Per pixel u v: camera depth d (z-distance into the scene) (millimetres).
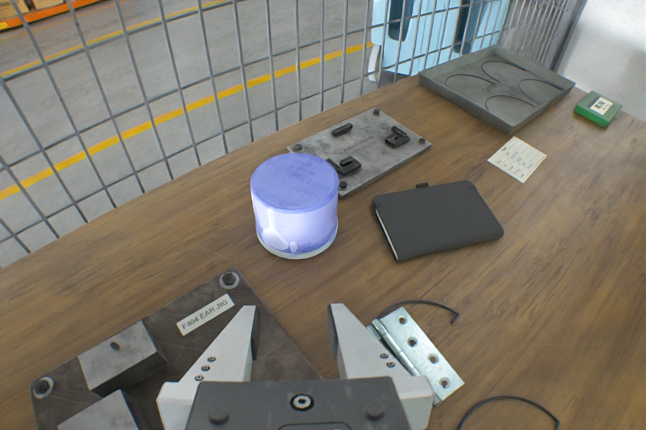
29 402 296
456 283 392
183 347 333
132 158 1792
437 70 700
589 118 624
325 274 404
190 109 2083
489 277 396
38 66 348
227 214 464
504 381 315
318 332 358
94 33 3166
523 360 327
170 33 2971
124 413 257
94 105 2182
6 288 382
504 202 474
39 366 321
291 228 380
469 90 674
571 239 429
